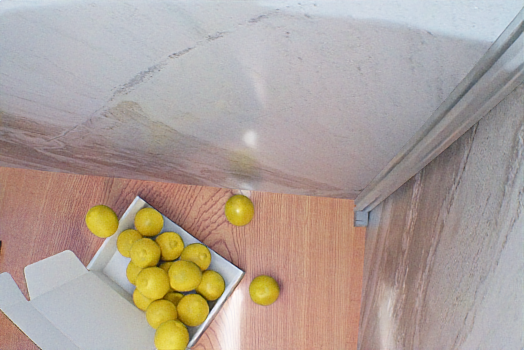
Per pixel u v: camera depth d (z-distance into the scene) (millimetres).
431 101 443
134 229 881
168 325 713
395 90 430
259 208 936
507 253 327
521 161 317
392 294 661
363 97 456
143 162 803
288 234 922
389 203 744
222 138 632
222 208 936
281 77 433
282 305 884
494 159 367
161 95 500
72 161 846
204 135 626
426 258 528
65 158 827
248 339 867
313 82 436
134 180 953
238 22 344
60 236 921
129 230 862
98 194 945
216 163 764
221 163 761
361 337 832
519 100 323
